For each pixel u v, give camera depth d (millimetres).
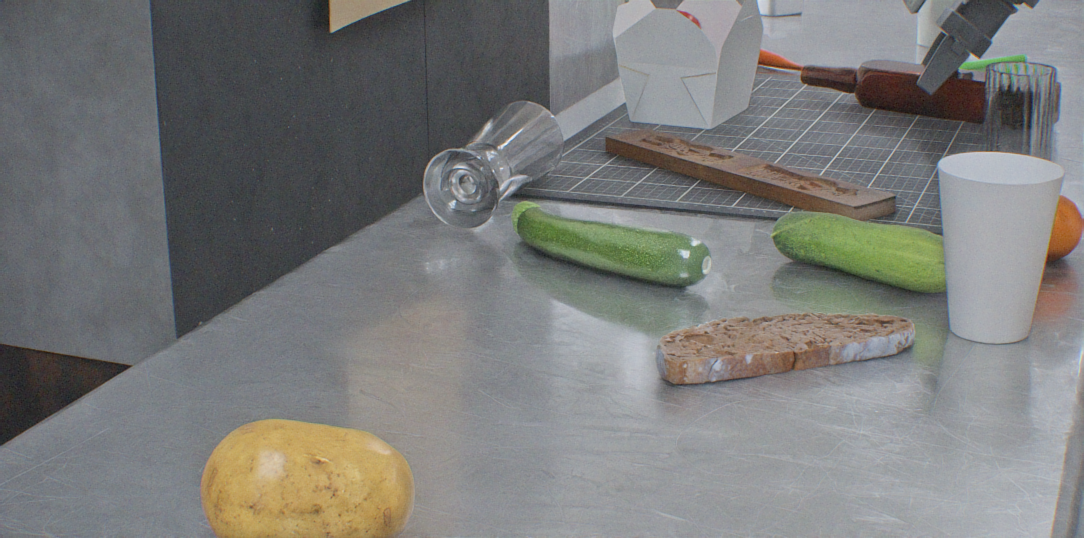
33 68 1213
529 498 841
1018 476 854
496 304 1137
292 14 1346
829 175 1457
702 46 1597
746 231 1301
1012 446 892
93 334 1267
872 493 840
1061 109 1740
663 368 989
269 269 1355
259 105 1312
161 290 1228
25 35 1207
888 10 2411
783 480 858
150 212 1210
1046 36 2198
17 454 893
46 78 1211
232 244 1295
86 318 1265
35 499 838
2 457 889
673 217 1342
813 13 2379
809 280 1180
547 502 837
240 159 1293
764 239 1280
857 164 1495
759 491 845
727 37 1603
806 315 1067
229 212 1285
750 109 1726
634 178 1452
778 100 1769
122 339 1257
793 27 2257
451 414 949
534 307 1130
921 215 1330
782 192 1365
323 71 1408
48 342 1288
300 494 732
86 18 1181
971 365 1012
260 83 1310
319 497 735
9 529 804
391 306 1135
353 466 746
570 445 906
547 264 1224
